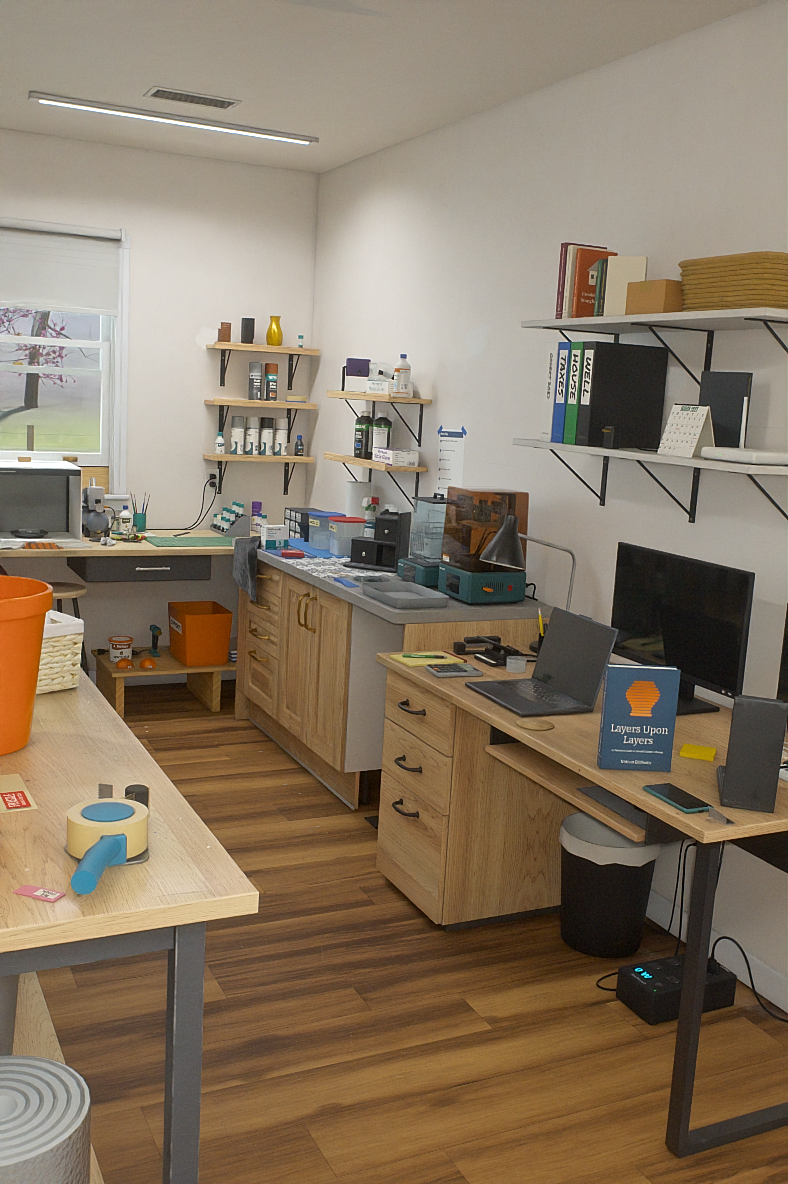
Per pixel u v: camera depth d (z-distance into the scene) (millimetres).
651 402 3339
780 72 2932
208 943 3177
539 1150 2382
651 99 3395
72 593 4993
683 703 3096
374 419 5206
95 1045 2664
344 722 4165
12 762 1896
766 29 2971
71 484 5263
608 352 3230
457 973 3091
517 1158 2353
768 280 2672
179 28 3489
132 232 5387
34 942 1349
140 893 1442
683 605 3053
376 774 4656
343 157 5288
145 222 5404
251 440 5716
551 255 3889
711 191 3173
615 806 2601
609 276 3233
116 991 2903
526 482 4066
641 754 2541
